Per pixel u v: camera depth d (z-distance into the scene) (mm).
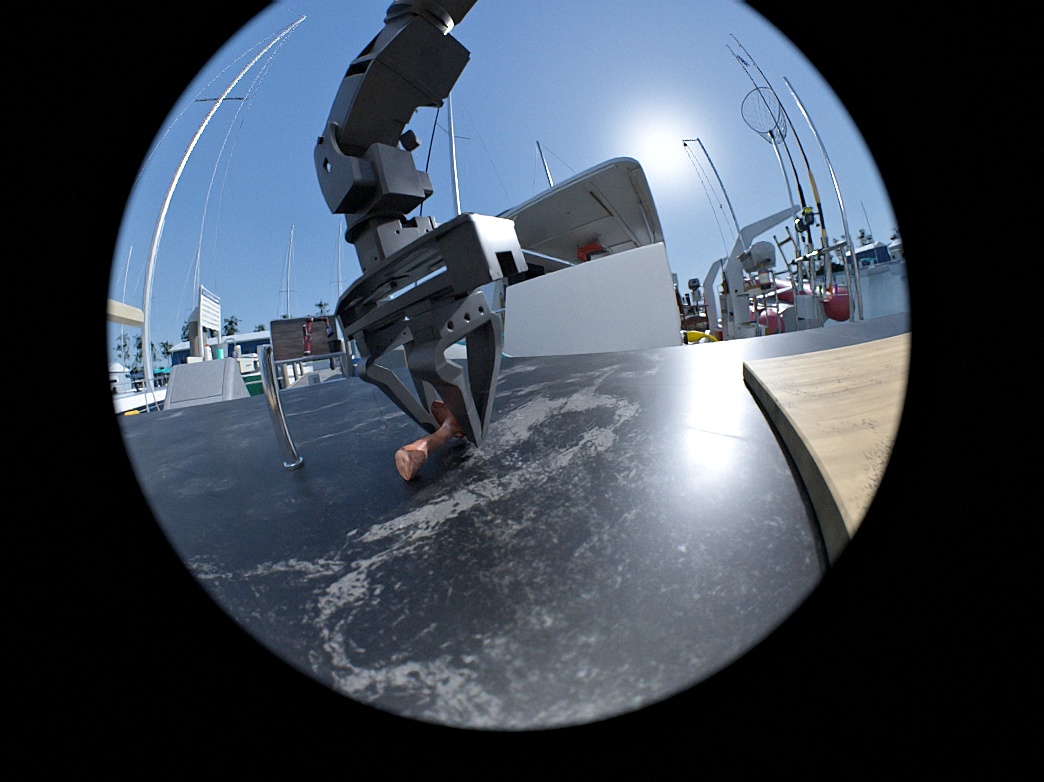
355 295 103
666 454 82
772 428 56
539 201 2300
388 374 130
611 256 936
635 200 2365
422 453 105
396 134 101
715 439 75
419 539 56
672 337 785
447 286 77
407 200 98
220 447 80
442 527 64
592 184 2012
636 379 208
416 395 296
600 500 68
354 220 97
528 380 300
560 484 84
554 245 3980
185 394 215
